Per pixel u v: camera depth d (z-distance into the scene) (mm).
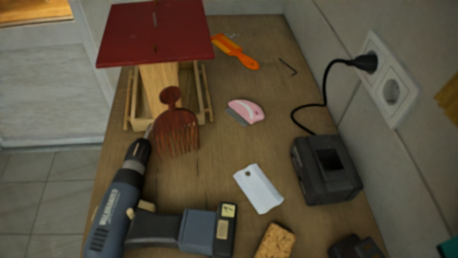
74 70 1203
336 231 435
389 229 417
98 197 465
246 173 503
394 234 404
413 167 362
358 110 500
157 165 510
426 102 332
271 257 379
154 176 495
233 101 607
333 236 430
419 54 338
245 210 457
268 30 823
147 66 441
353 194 444
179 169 505
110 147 534
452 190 294
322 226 441
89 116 1444
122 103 612
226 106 613
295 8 793
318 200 443
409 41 354
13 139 1529
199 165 512
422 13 324
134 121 535
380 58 408
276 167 512
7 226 1262
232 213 400
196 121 468
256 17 873
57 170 1485
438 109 313
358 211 458
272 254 382
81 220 1308
